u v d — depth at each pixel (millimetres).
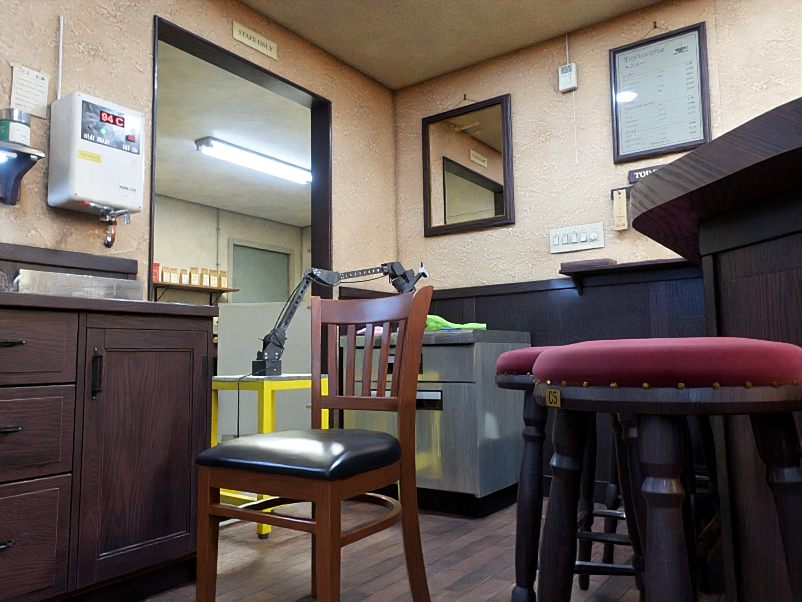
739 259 1212
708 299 1286
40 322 1570
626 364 667
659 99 2807
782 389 647
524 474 1143
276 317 4758
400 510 1524
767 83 2577
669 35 2795
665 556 638
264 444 1478
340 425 3107
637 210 1251
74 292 2052
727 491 1232
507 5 2850
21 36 2012
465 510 2648
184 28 2528
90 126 1996
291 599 1762
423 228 3532
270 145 4921
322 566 1276
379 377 1723
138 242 2289
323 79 3210
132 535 1738
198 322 1956
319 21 2955
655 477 662
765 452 728
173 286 6136
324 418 2649
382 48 3219
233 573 1987
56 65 2096
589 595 1755
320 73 3194
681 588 628
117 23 2289
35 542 1525
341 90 3323
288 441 1473
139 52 2353
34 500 1530
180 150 5006
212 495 1497
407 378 1627
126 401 1751
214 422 2632
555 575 813
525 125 3203
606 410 678
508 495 2813
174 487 1854
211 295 6722
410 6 2842
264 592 1820
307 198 6550
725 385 638
